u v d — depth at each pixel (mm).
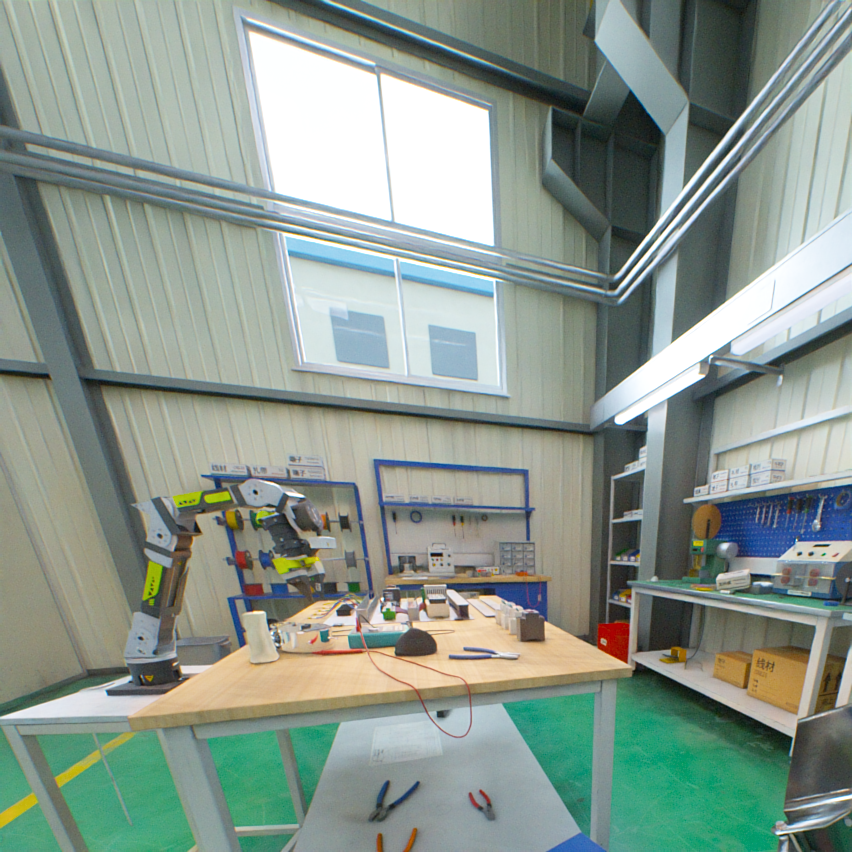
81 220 2857
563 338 4060
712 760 2215
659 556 3726
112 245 2938
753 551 3106
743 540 3185
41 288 2711
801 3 2402
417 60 3162
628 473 3962
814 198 2455
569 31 3401
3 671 2885
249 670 898
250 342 3329
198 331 3213
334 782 1582
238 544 3707
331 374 3531
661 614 3923
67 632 3455
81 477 3243
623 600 4429
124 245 2956
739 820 1724
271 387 3455
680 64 2674
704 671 3134
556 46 3402
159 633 1027
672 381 2909
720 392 3288
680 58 2665
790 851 693
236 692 761
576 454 4456
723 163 2267
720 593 2532
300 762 2175
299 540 986
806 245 1896
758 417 3000
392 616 1502
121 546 3234
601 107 3295
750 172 2836
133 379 3062
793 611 2050
